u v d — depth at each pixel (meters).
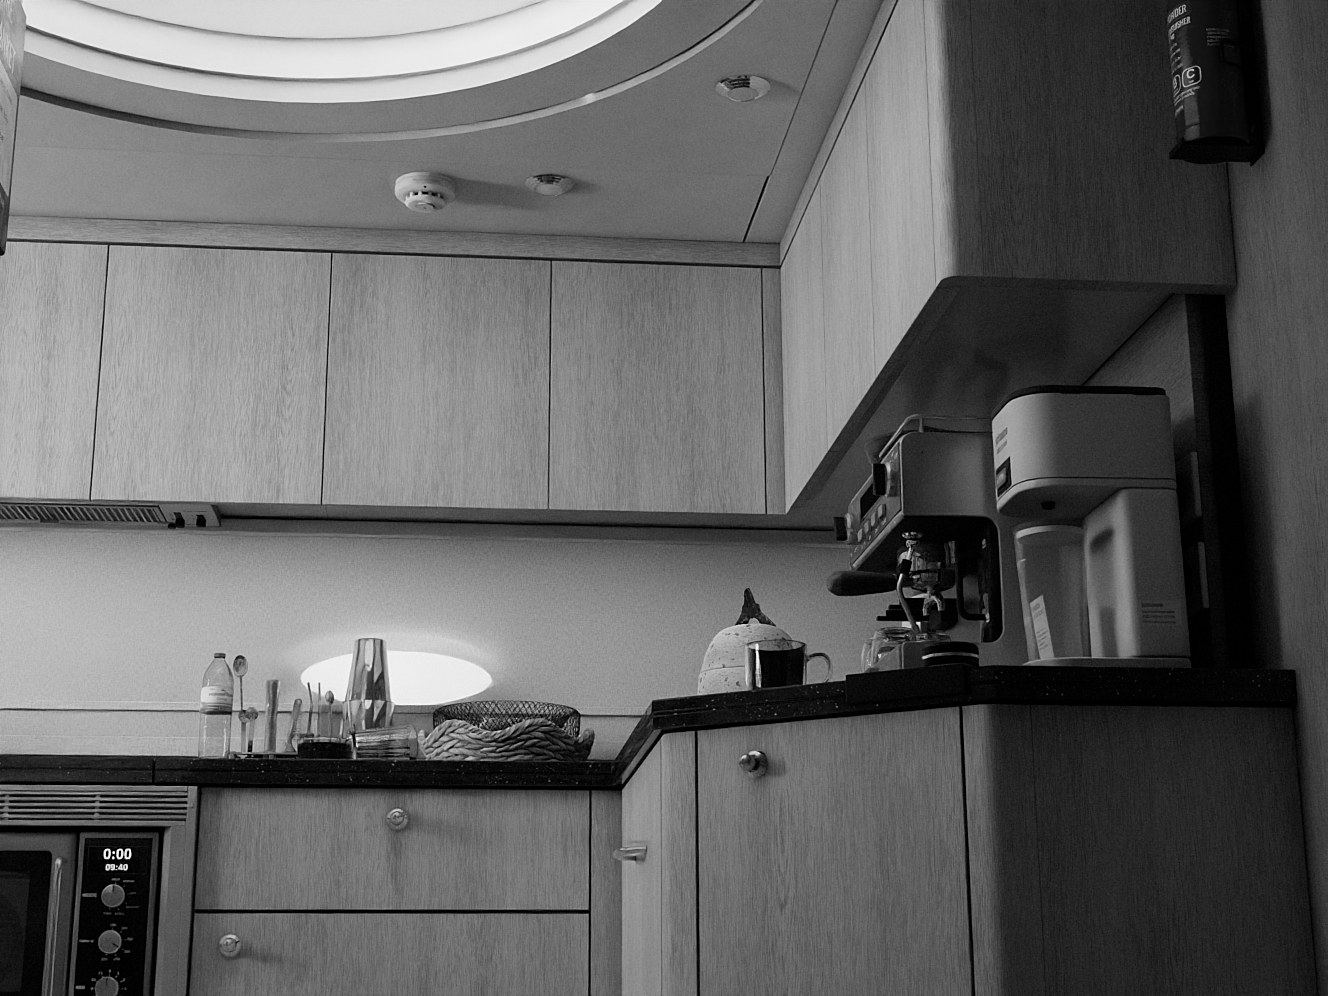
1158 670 2.236
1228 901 2.190
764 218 3.565
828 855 2.281
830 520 3.666
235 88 3.122
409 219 3.561
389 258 3.587
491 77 3.073
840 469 3.328
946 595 2.769
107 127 3.190
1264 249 2.369
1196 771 2.225
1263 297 2.369
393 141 3.246
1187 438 2.470
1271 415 2.337
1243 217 2.436
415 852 2.967
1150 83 2.509
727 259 3.658
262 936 2.911
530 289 3.601
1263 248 2.372
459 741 3.295
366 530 3.636
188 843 2.921
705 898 2.353
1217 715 2.245
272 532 3.616
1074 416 2.349
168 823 2.925
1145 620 2.292
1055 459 2.333
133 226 3.551
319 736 3.449
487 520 3.653
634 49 2.969
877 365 2.784
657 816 2.487
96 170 3.350
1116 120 2.490
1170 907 2.181
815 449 3.257
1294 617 2.260
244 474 3.454
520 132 3.216
